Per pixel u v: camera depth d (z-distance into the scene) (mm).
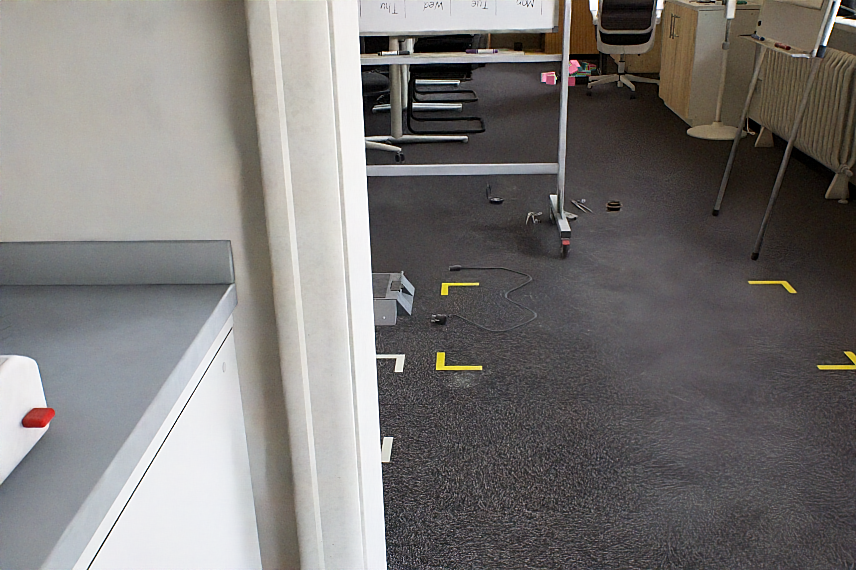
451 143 5639
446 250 3717
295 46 865
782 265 3457
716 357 2726
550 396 2521
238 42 883
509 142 5625
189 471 846
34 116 923
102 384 757
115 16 879
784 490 2073
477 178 4809
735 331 2900
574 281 3350
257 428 1063
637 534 1934
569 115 6414
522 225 4012
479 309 3121
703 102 5850
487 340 2880
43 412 638
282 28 859
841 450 2226
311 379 1012
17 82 909
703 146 5393
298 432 1035
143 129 923
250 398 1047
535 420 2399
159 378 765
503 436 2326
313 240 945
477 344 2853
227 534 978
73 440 672
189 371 817
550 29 3481
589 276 3396
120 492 673
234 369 1011
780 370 2636
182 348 820
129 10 876
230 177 940
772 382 2569
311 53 868
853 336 2843
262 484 1095
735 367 2661
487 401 2502
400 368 2705
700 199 4332
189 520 845
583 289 3273
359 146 1068
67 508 591
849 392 2502
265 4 846
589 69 7860
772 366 2662
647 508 2021
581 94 7239
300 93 883
